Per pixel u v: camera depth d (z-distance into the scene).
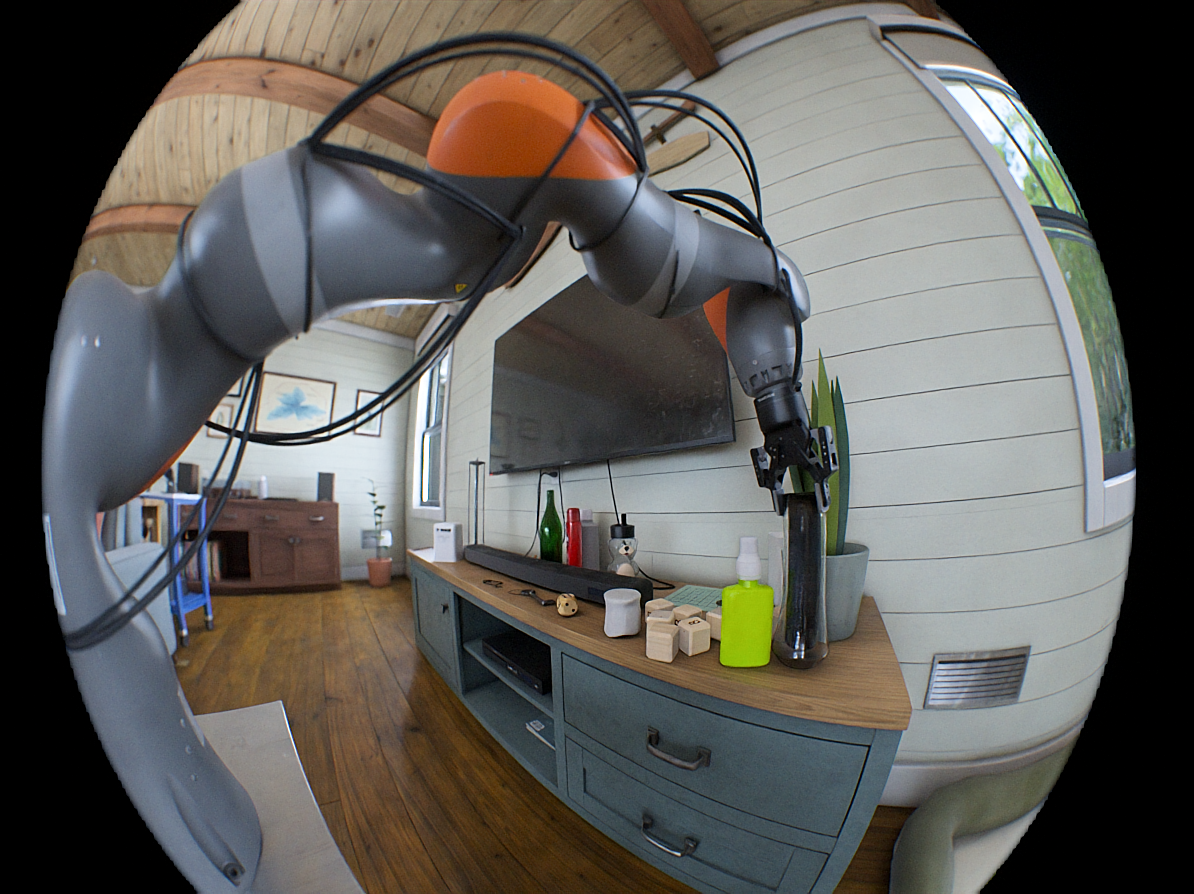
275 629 1.308
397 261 0.194
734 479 0.818
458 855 0.430
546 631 0.619
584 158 0.190
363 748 0.703
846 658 0.331
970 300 0.355
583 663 0.567
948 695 0.341
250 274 0.104
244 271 0.100
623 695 0.492
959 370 0.400
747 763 0.326
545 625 0.622
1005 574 0.295
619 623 0.524
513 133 0.163
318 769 0.542
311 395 2.503
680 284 0.297
